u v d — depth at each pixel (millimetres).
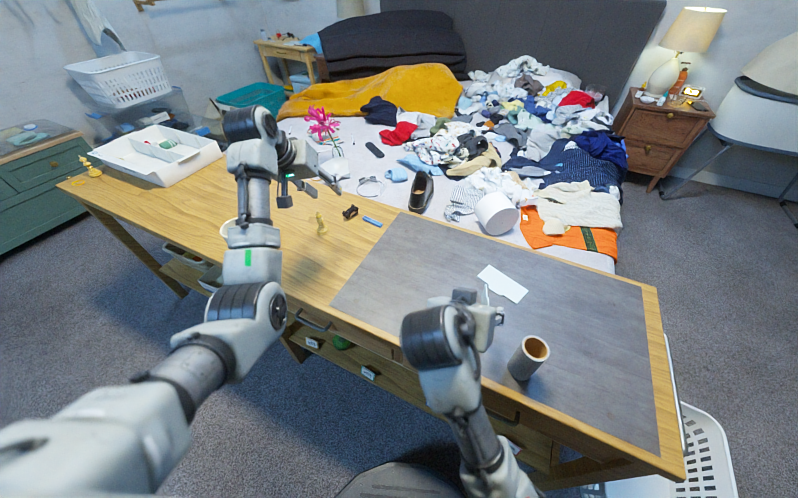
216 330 330
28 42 1787
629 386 564
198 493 1006
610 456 582
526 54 2238
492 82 2101
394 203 1217
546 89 1935
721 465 899
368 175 1365
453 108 1839
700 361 1340
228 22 2779
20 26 1744
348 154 1502
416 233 861
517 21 2131
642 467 527
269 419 1165
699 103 1904
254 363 366
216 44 2745
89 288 1602
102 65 1994
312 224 887
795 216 2074
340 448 1099
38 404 1197
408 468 853
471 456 339
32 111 1886
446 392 320
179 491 1010
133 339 1397
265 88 3248
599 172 1323
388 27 2154
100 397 228
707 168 2303
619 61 2034
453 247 821
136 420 210
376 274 752
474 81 2111
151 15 2262
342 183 1317
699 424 1000
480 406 340
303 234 856
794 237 1923
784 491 1020
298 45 2791
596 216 1132
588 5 1919
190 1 2458
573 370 584
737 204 2168
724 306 1547
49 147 1707
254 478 1036
